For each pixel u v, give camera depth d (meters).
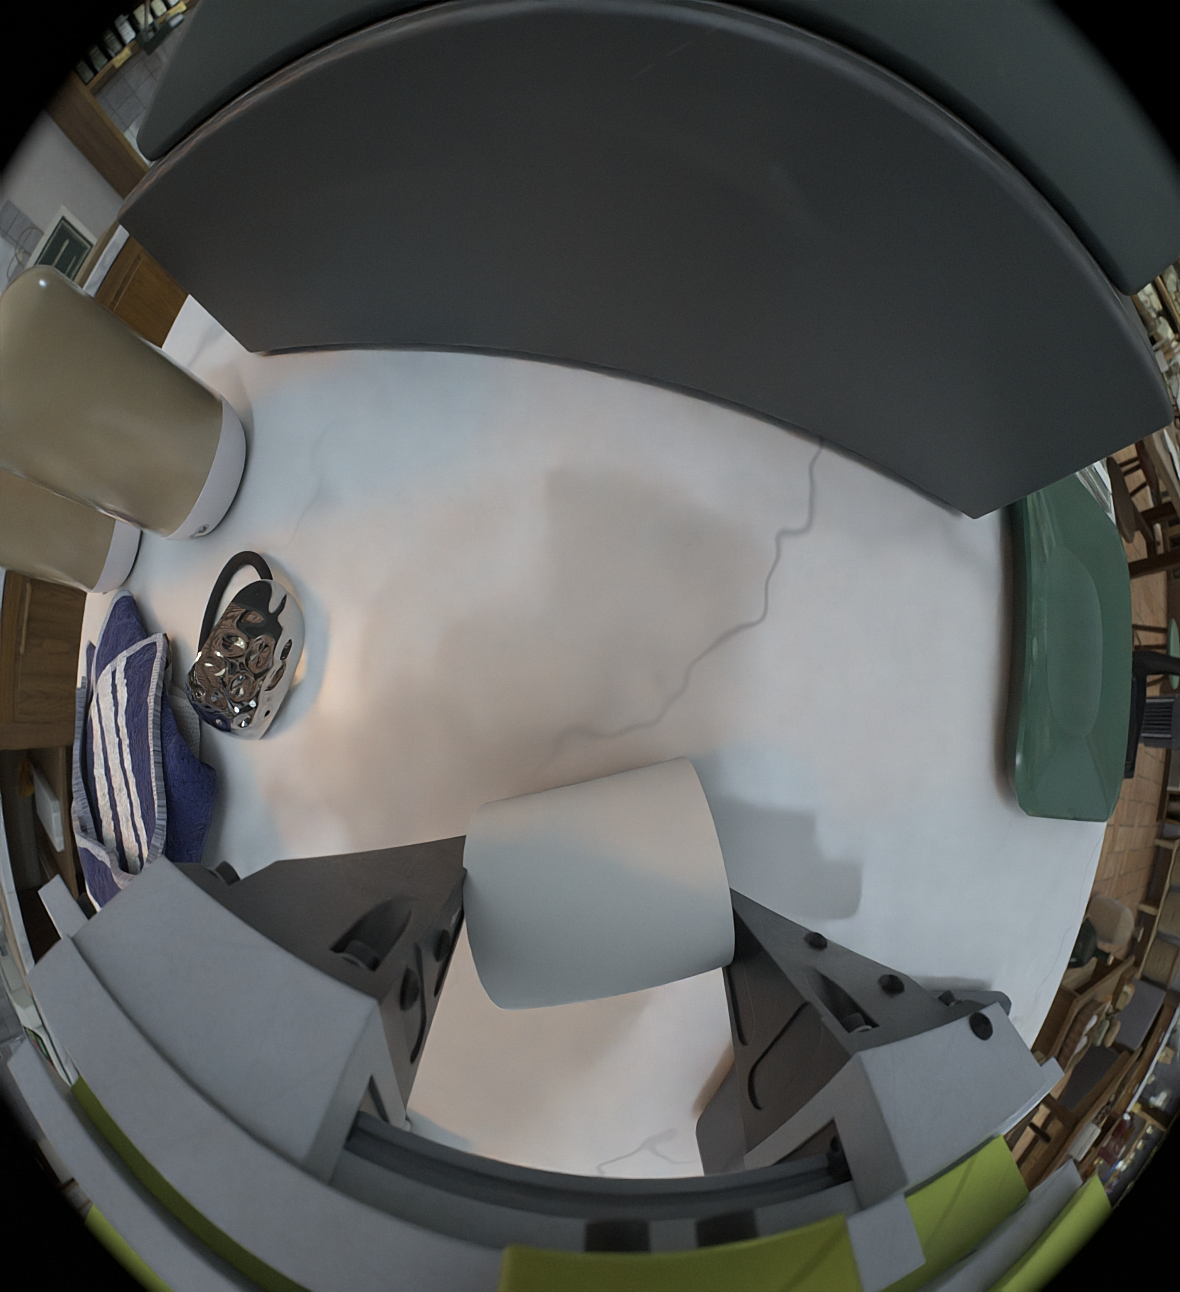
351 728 0.124
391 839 0.121
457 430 0.131
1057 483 0.113
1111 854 0.895
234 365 0.140
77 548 0.088
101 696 0.098
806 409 0.112
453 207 0.071
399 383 0.134
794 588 0.125
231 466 0.120
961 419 0.082
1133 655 0.405
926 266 0.050
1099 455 0.052
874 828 0.118
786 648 0.124
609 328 0.107
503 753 0.123
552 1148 0.108
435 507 0.129
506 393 0.132
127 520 0.085
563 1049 0.113
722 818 0.120
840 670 0.123
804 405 0.111
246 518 0.131
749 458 0.129
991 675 0.121
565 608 0.126
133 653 0.108
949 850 0.116
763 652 0.124
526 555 0.127
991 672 0.121
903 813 0.118
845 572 0.125
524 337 0.118
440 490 0.130
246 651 0.104
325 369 0.136
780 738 0.121
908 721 0.121
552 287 0.095
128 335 0.056
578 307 0.101
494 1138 0.109
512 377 0.133
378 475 0.131
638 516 0.128
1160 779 0.888
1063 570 0.118
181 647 0.128
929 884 0.115
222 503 0.122
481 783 0.122
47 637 0.372
